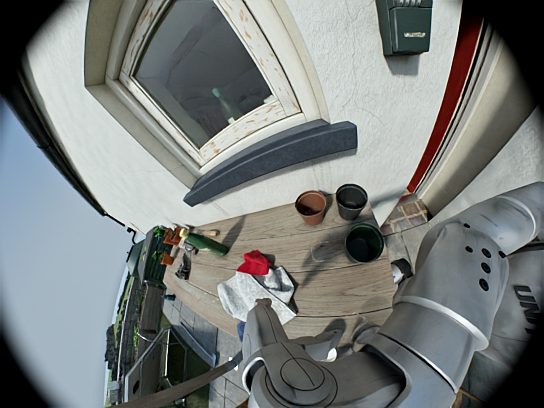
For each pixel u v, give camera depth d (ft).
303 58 0.361
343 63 0.260
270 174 1.194
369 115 0.498
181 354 2.471
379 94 0.331
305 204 1.294
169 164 1.182
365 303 0.557
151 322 4.025
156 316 4.677
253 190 1.427
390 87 0.248
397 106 0.329
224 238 1.829
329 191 1.307
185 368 1.811
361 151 0.786
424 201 1.831
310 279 0.932
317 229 1.182
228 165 1.108
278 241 1.338
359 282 0.687
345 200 1.124
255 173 1.029
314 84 0.518
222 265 1.527
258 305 0.437
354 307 0.589
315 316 0.706
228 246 1.682
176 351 2.608
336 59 0.253
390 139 0.577
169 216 2.331
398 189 1.008
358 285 0.678
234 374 1.615
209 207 1.830
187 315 4.067
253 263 1.259
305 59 0.352
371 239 0.725
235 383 1.326
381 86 0.277
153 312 4.644
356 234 0.841
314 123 0.795
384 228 2.584
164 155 1.101
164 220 2.624
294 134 0.820
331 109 0.575
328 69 0.329
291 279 1.018
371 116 0.496
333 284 0.802
